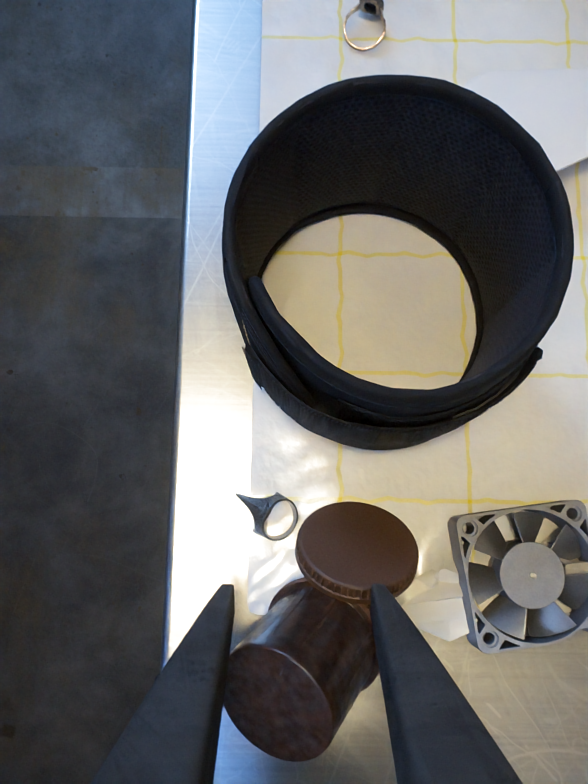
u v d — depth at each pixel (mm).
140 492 1161
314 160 240
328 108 215
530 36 312
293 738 212
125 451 1174
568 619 250
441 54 310
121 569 1137
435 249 292
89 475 1166
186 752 155
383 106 219
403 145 242
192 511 271
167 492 1162
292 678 206
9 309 1221
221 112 304
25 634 1117
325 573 234
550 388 281
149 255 1242
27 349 1207
